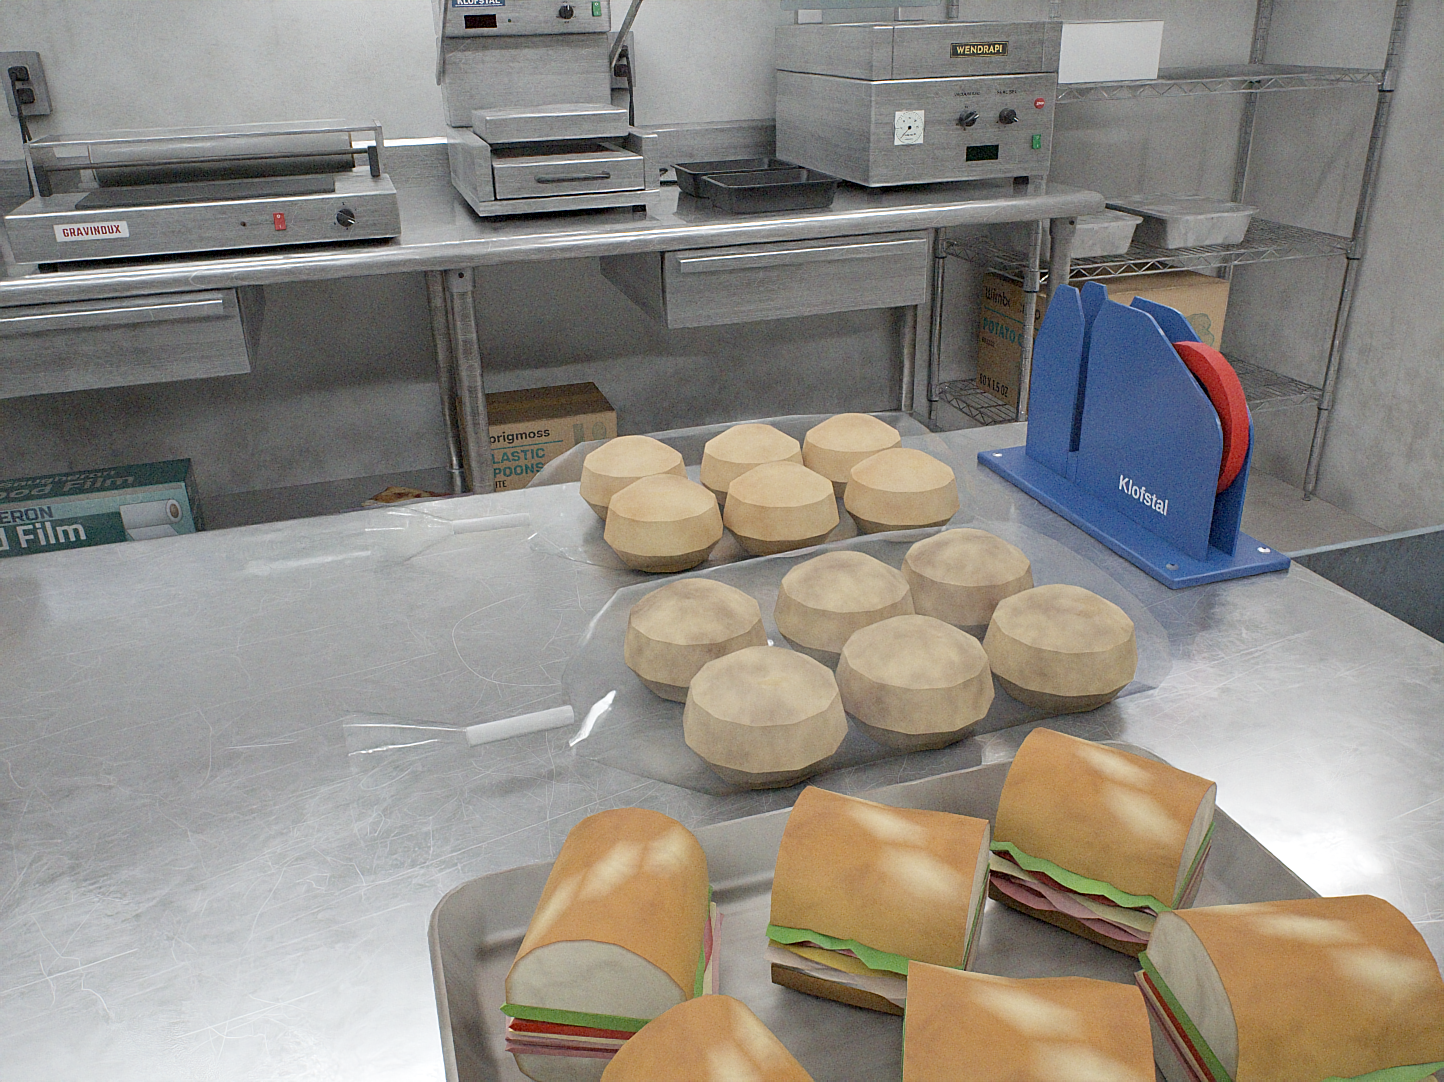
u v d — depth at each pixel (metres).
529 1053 0.401
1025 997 0.352
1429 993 0.361
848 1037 0.425
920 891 0.407
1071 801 0.448
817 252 2.123
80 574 0.803
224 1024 0.440
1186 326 0.772
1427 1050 0.362
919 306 3.070
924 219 2.154
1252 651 0.669
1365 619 0.699
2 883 0.515
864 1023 0.431
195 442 2.657
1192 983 0.378
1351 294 2.899
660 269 2.104
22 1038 0.436
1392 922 0.375
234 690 0.659
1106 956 0.458
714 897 0.494
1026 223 2.702
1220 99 3.099
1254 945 0.368
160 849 0.534
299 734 0.617
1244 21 3.033
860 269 2.193
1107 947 0.462
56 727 0.629
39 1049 0.431
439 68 2.280
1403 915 0.377
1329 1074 0.358
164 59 2.354
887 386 3.133
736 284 2.132
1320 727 0.598
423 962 0.466
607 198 2.126
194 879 0.515
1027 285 2.619
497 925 0.474
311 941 0.478
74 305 1.823
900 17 2.625
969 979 0.359
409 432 2.795
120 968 0.467
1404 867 0.502
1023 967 0.454
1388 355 2.857
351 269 1.891
